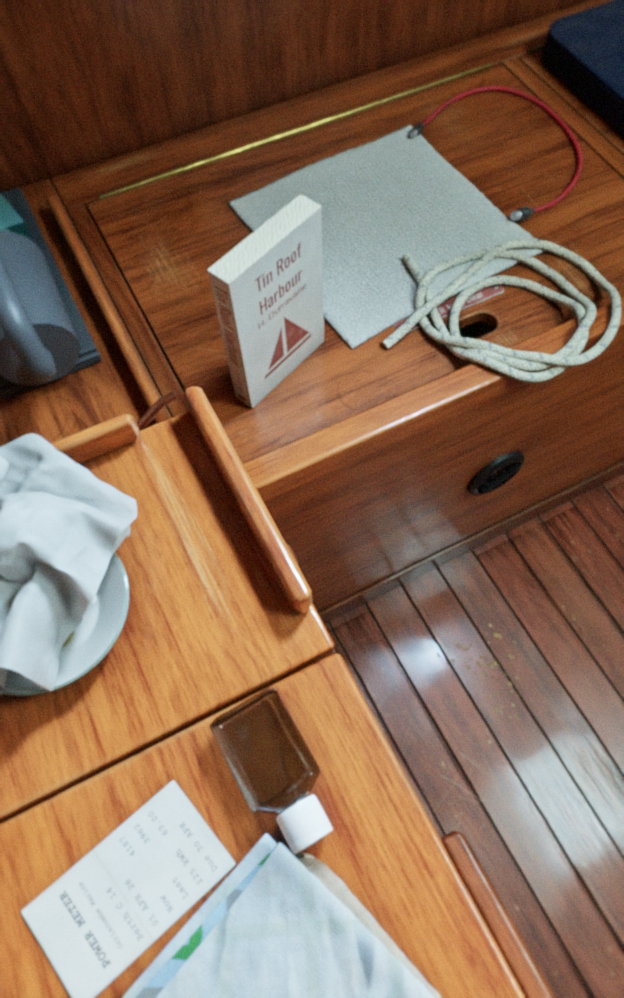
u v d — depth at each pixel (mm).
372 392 776
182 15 855
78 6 795
